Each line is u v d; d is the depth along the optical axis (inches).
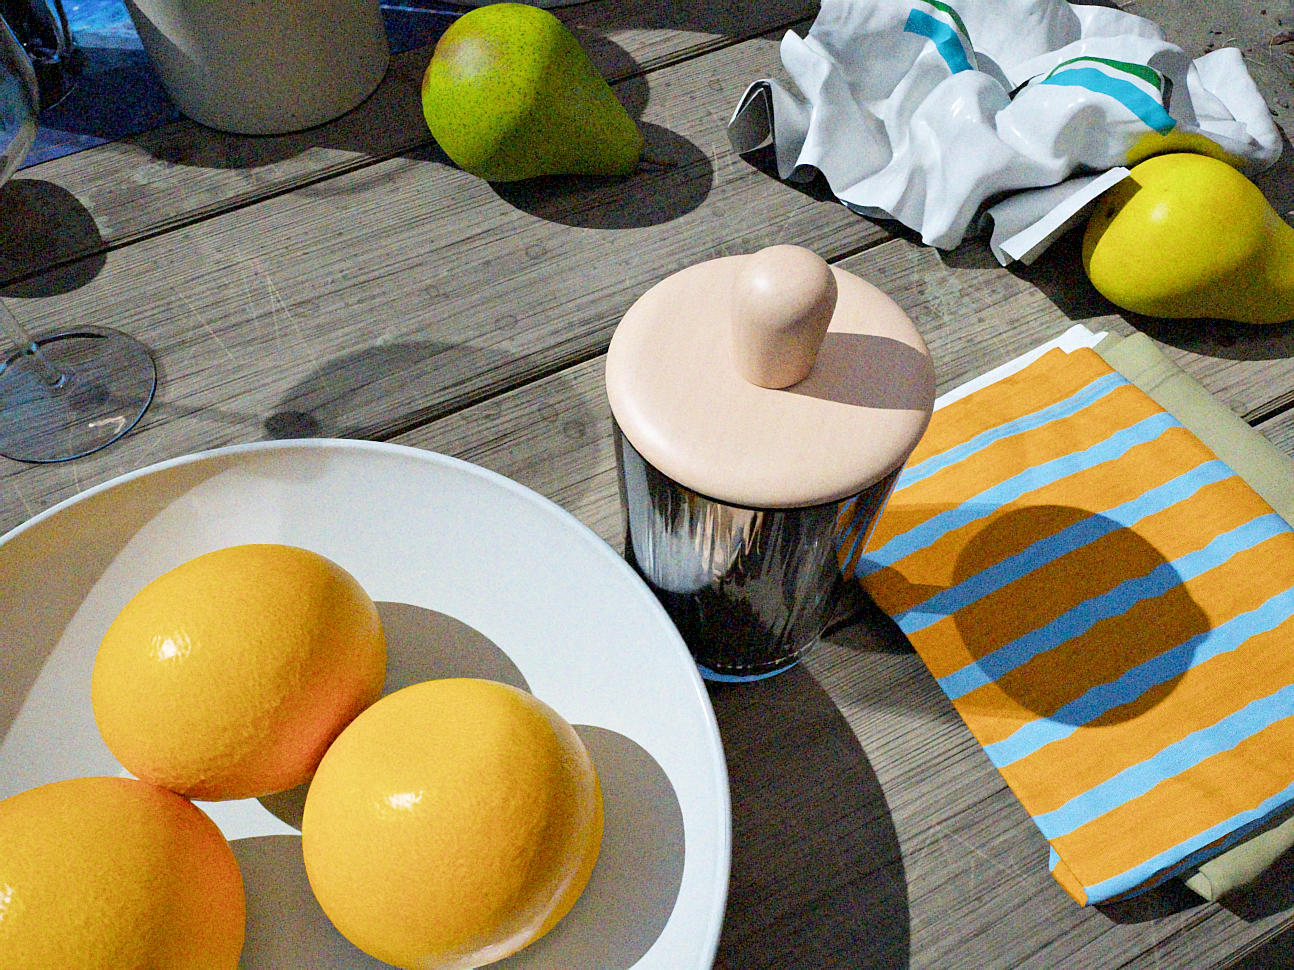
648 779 12.48
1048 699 13.65
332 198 19.47
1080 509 14.69
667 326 10.64
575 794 10.95
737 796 13.86
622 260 18.68
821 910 13.13
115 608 13.86
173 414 17.00
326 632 11.75
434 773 10.46
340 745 11.28
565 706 13.40
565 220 19.18
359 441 13.89
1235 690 13.34
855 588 15.40
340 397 17.16
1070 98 16.79
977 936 12.97
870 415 10.08
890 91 19.56
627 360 10.47
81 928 9.90
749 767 14.05
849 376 10.32
